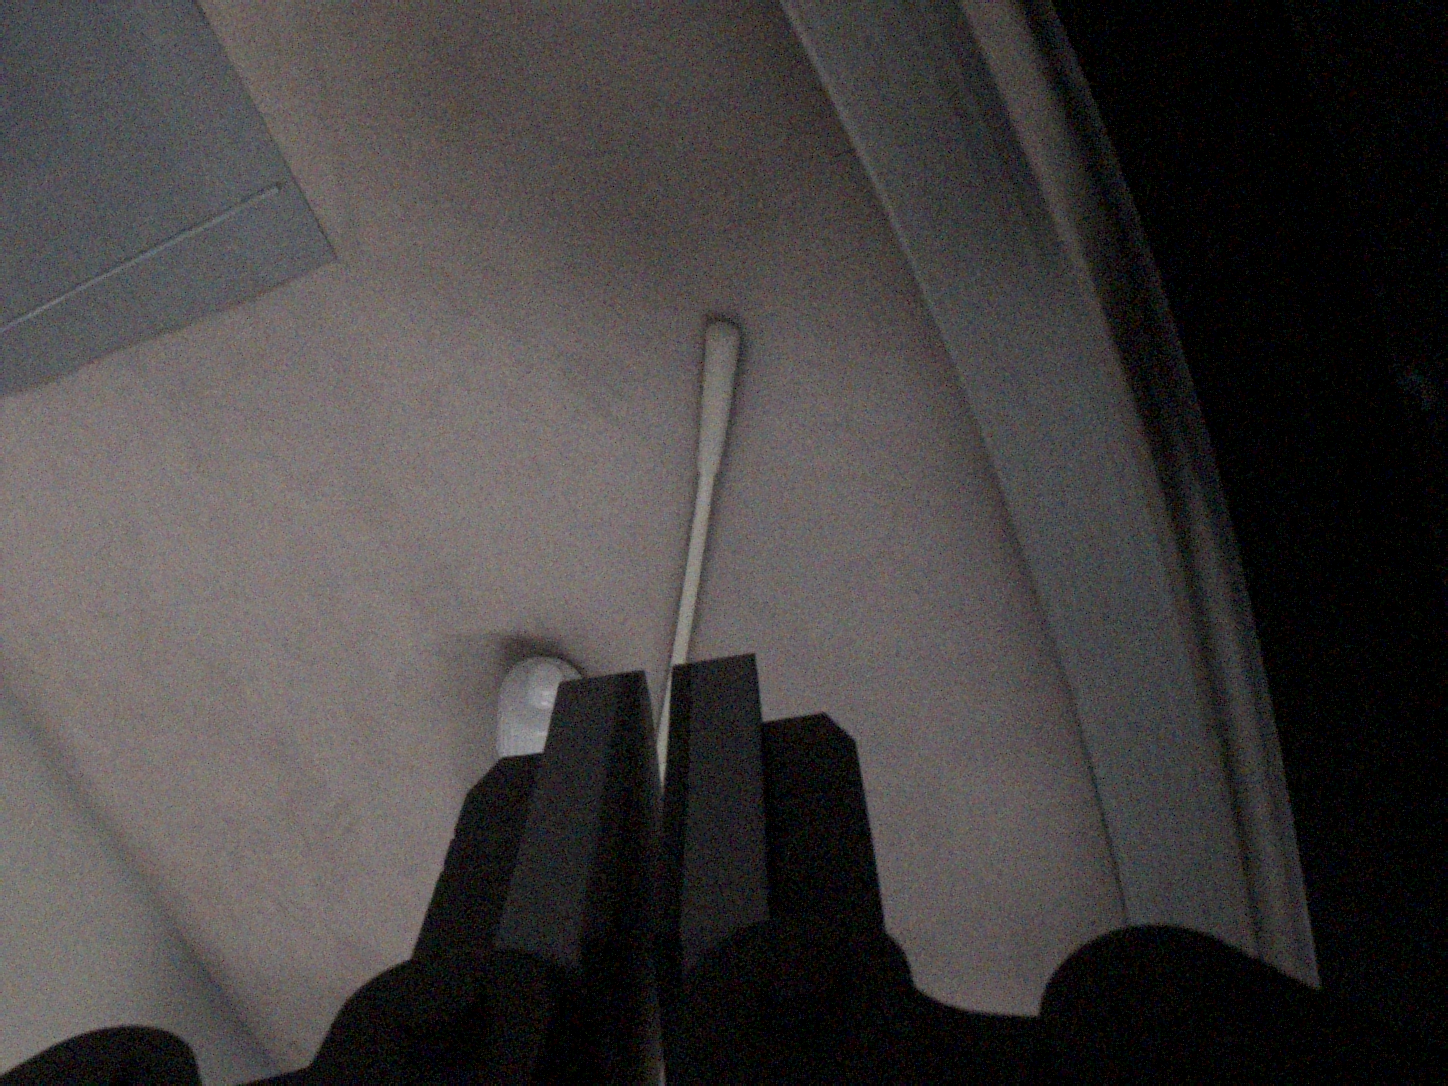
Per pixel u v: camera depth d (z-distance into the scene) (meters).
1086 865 0.152
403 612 0.245
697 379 0.167
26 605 0.370
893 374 0.142
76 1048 0.070
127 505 0.298
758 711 0.085
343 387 0.222
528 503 0.205
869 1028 0.052
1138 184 0.050
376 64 0.177
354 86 0.182
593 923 0.070
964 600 0.150
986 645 0.151
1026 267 0.100
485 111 0.168
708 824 0.075
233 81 0.199
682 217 0.154
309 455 0.239
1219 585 0.056
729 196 0.147
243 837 0.354
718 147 0.145
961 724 0.160
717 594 0.185
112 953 0.429
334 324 0.215
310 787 0.311
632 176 0.157
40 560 0.347
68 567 0.337
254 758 0.323
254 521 0.265
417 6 0.166
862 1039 0.052
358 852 0.312
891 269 0.135
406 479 0.223
